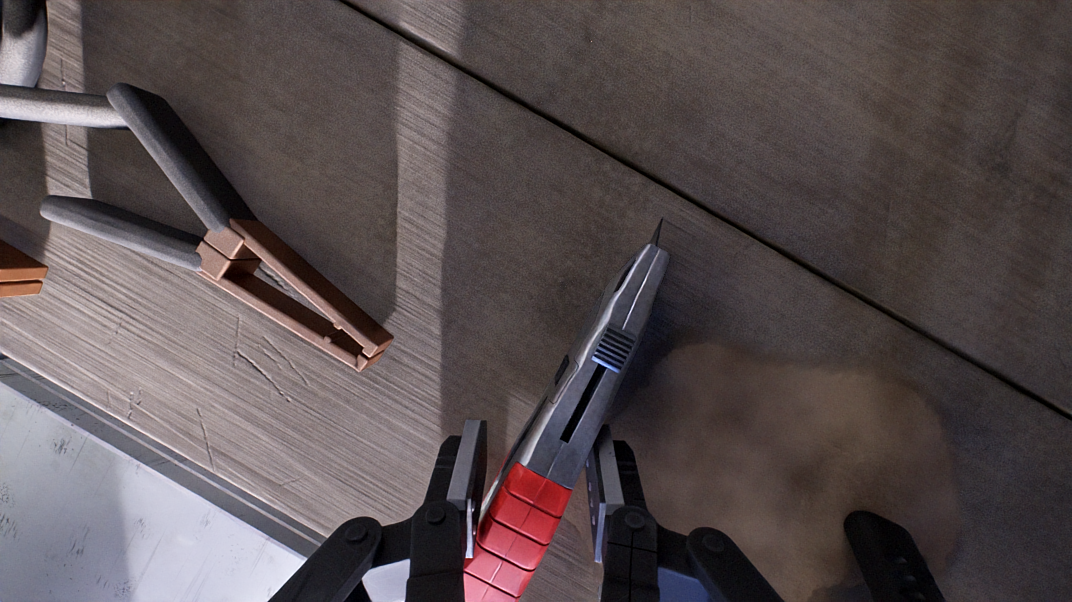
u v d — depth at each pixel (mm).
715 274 178
